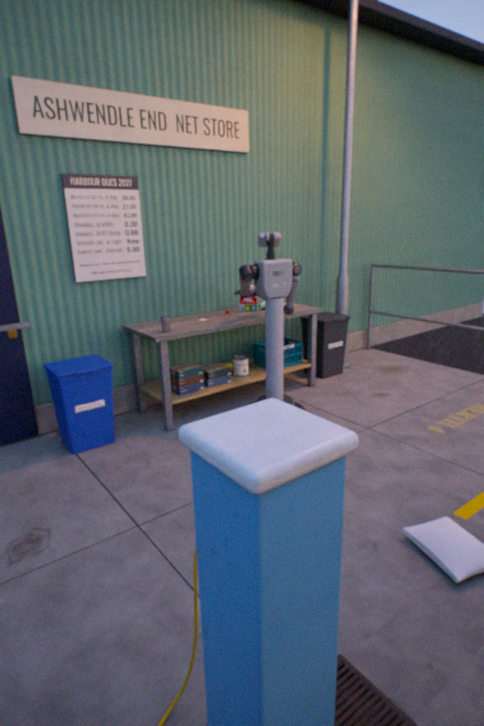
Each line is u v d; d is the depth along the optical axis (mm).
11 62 3081
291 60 4420
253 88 4226
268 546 924
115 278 3805
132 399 4159
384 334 6232
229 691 1151
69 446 3428
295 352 4561
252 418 1081
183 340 4377
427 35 5200
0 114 3116
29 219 3365
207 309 4449
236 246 4490
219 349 4649
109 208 3651
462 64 5987
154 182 3853
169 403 3697
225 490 967
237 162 4306
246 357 4269
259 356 4546
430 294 6720
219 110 4039
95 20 3326
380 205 5630
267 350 3815
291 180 4735
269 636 991
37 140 3276
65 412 3286
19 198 3287
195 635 1557
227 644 1107
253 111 4276
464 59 6007
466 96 6211
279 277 3630
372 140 5298
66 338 3708
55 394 3382
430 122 5856
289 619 1022
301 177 4809
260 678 1011
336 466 1002
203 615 1190
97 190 3566
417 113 5668
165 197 3947
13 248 3340
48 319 3589
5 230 3278
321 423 1044
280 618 1001
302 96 4590
